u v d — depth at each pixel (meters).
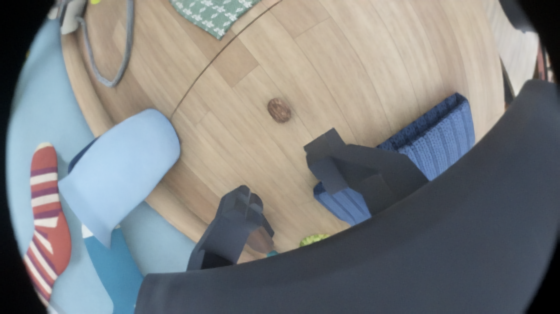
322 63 0.132
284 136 0.187
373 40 0.108
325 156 0.052
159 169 0.181
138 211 0.252
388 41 0.104
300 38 0.121
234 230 0.070
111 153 0.112
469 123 0.096
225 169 0.237
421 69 0.109
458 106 0.094
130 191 0.132
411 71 0.114
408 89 0.125
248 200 0.077
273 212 0.279
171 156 0.204
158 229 0.277
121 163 0.121
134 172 0.136
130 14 0.089
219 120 0.188
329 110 0.159
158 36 0.124
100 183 0.094
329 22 0.107
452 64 0.090
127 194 0.128
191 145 0.222
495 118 0.092
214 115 0.185
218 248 0.062
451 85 0.104
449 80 0.102
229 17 0.112
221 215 0.067
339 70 0.133
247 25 0.119
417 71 0.111
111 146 0.113
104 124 0.207
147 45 0.130
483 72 0.073
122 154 0.123
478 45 0.058
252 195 0.083
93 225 0.076
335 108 0.156
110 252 0.130
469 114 0.093
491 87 0.076
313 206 0.250
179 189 0.305
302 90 0.152
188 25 0.118
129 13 0.086
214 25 0.118
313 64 0.134
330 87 0.145
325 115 0.163
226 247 0.065
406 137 0.144
